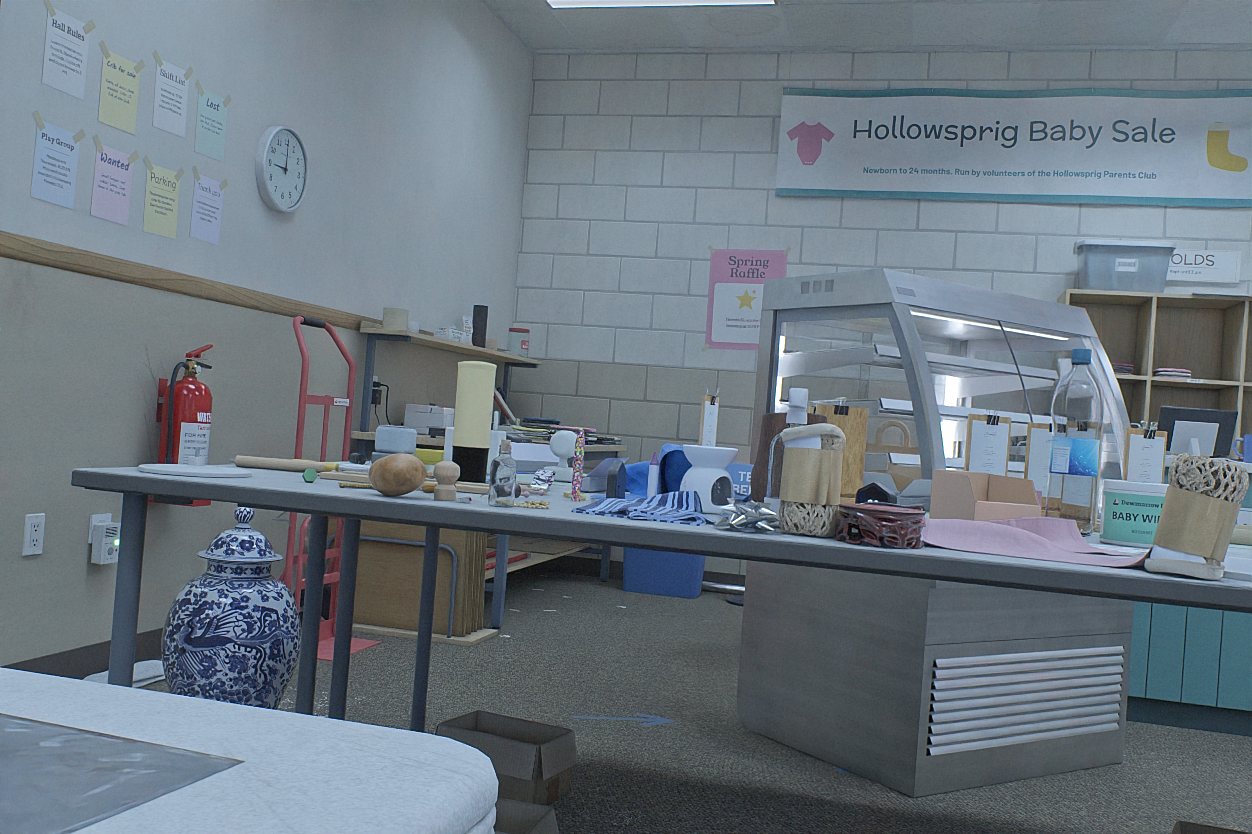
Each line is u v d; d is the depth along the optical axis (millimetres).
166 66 3545
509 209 6505
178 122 3620
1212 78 5795
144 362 3547
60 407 3213
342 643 2587
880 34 5944
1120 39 5750
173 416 3541
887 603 2980
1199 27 5516
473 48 5845
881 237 6178
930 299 3124
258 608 2652
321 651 3996
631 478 2245
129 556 1855
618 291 6535
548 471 2255
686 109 6469
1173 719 3876
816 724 3163
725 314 6373
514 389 6670
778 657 3311
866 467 3138
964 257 6066
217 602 2626
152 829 360
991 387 3783
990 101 6046
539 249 6660
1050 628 3145
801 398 1722
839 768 3076
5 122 2952
